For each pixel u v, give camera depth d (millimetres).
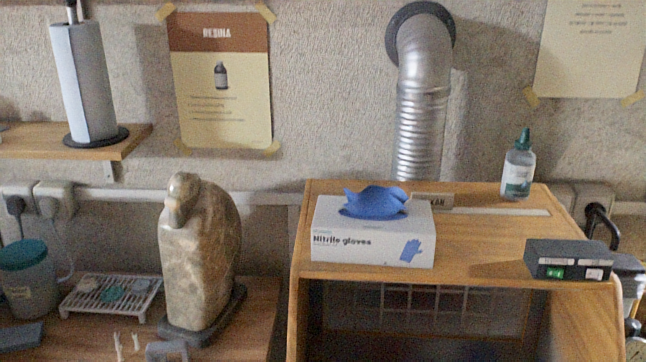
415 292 923
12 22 1090
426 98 929
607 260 663
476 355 958
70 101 1002
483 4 1014
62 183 1224
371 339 959
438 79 927
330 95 1111
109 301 1154
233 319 1147
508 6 1012
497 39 1040
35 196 1215
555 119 1102
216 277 1061
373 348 968
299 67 1089
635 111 1082
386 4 1025
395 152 1022
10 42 1109
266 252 1296
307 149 1168
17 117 1183
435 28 941
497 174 1164
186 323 1076
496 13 1019
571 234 785
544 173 1155
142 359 1043
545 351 893
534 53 1047
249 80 1104
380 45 1059
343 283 927
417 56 925
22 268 1100
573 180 1158
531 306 903
